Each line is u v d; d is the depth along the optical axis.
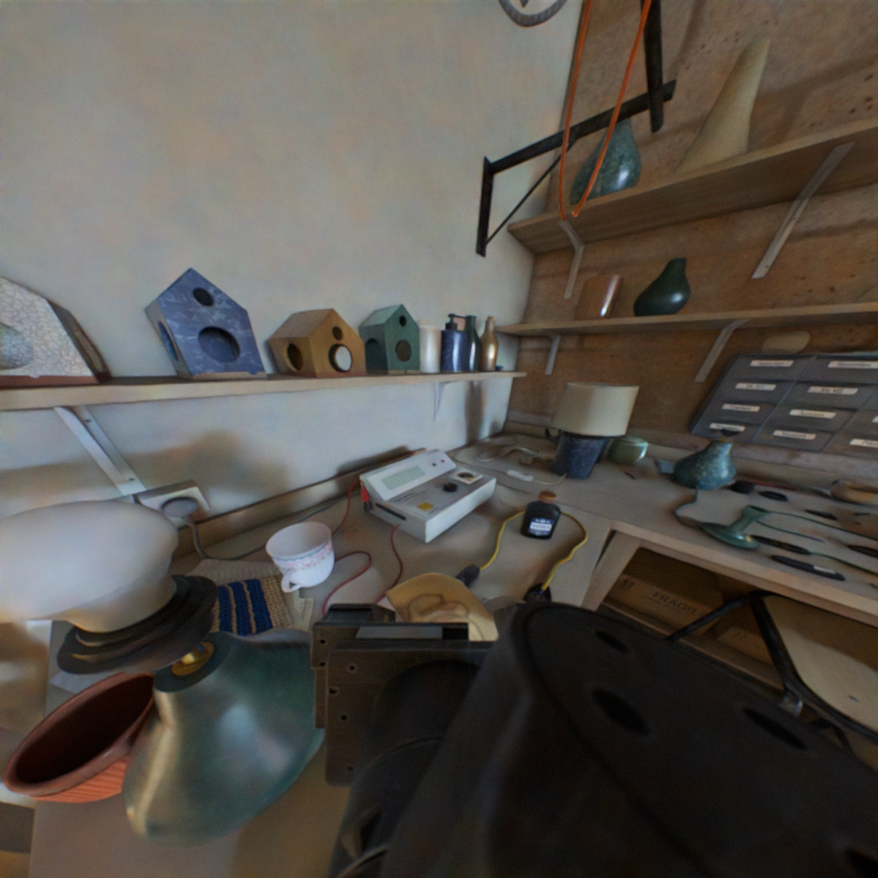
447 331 0.635
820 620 0.584
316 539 0.386
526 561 0.476
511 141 0.705
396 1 0.419
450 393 0.923
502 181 0.735
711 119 0.586
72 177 0.275
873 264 0.618
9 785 0.172
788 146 0.496
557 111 0.798
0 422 0.296
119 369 0.346
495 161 0.656
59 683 0.278
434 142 0.550
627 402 0.660
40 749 0.197
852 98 0.558
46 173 0.265
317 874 0.183
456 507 0.550
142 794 0.157
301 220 0.432
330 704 0.111
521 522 0.592
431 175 0.571
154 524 0.118
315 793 0.217
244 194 0.373
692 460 0.753
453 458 0.973
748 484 0.756
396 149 0.500
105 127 0.279
